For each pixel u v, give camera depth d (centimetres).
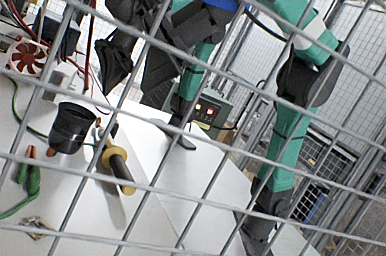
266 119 312.8
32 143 69.7
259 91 27.9
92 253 50.4
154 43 23.4
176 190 90.2
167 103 314.8
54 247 27.2
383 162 221.0
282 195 80.3
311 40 27.9
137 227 61.1
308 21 62.8
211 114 329.7
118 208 63.5
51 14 142.7
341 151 252.1
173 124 126.5
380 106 233.2
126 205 65.6
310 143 279.1
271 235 93.4
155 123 25.7
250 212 33.0
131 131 113.0
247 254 77.9
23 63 100.4
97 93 118.7
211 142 28.2
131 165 81.6
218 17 54.4
